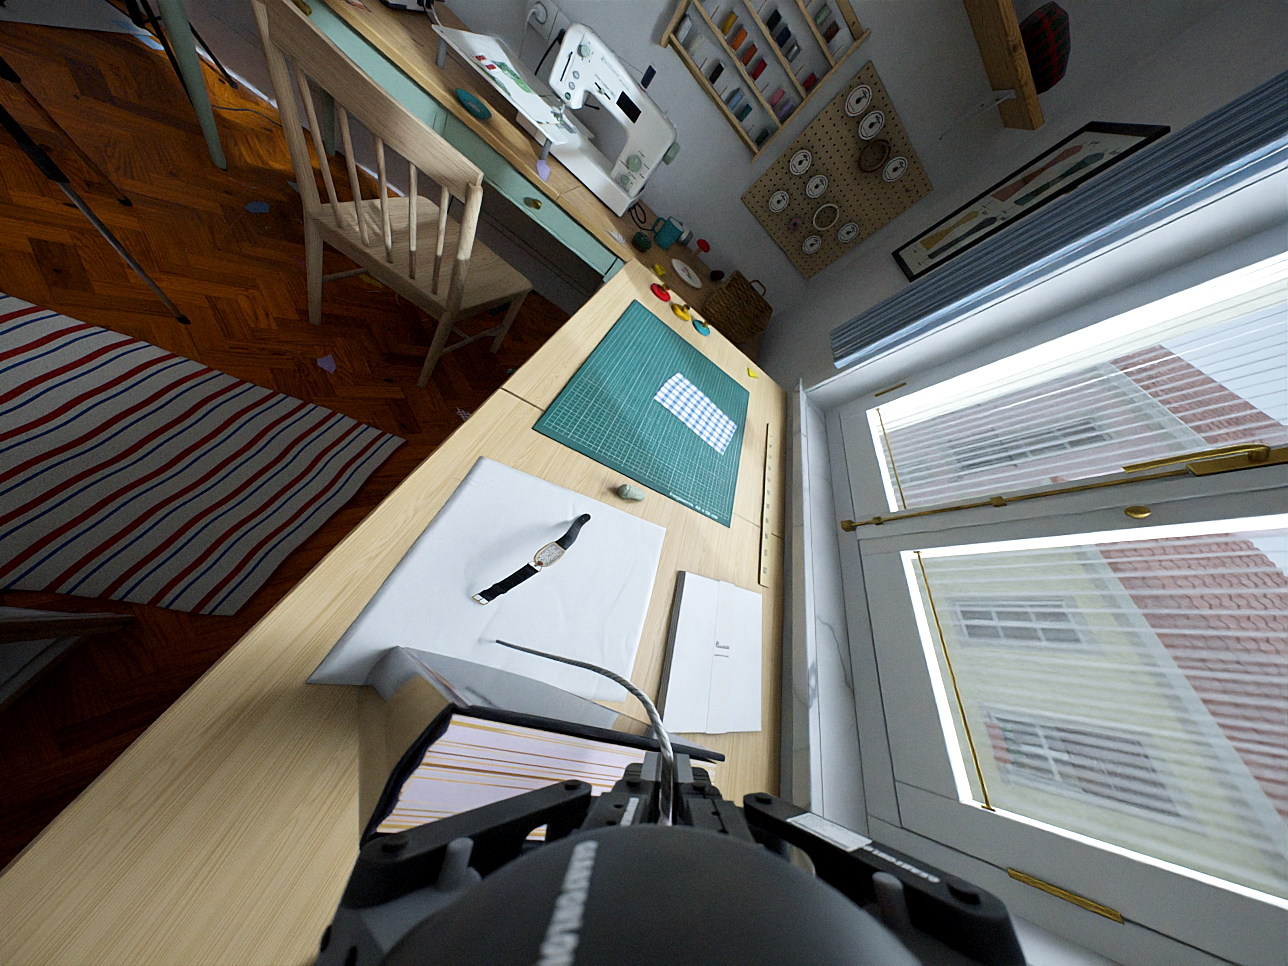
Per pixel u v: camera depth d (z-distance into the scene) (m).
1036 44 0.859
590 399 0.557
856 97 1.065
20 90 0.694
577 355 0.583
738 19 0.999
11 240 0.813
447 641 0.318
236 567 0.824
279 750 0.237
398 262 0.928
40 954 0.169
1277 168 0.541
